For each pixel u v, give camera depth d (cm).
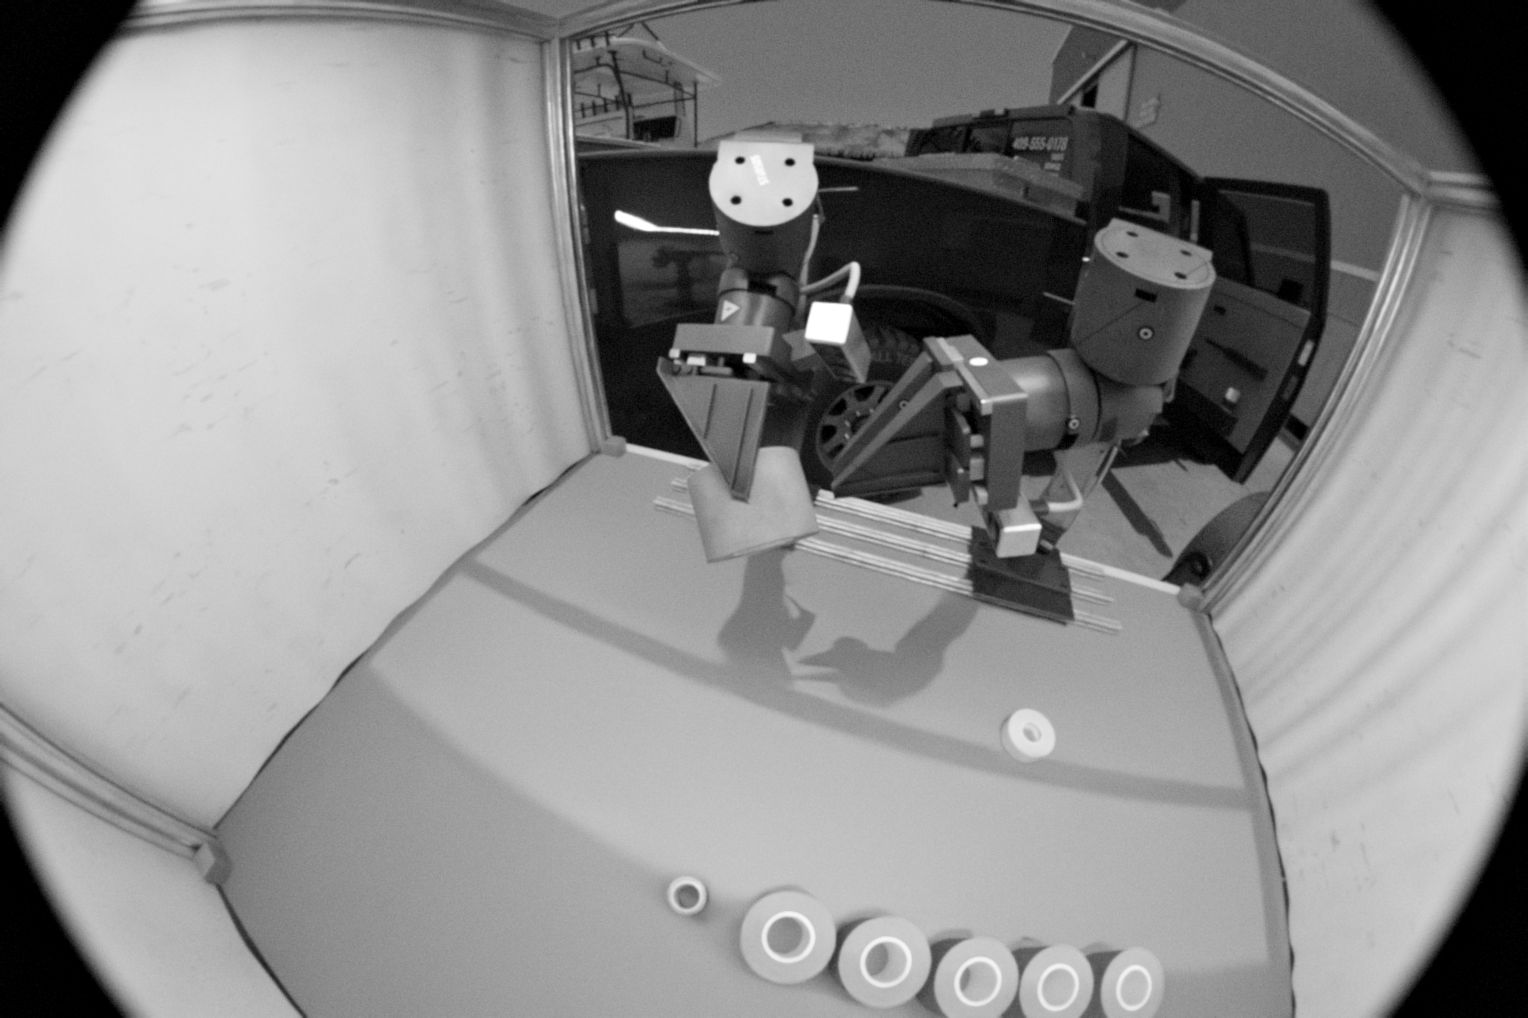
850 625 62.7
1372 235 180.7
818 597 66.8
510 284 62.7
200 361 23.3
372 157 32.7
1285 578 44.2
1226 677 51.0
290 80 18.3
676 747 47.5
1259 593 49.9
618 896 33.8
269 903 21.5
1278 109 271.4
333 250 34.2
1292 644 39.5
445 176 43.8
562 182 60.0
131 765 15.6
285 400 34.9
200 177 15.5
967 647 59.6
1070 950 23.7
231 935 15.5
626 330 129.0
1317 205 64.8
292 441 37.2
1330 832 20.1
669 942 30.7
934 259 133.6
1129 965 20.8
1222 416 137.9
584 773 43.9
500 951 27.2
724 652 58.4
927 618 63.9
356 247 36.8
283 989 19.6
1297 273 348.0
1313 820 23.6
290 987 15.5
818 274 130.4
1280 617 43.5
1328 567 35.0
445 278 51.3
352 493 46.9
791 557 73.6
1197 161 570.3
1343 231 230.6
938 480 25.7
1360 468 30.2
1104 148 118.0
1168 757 42.5
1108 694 51.8
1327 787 23.9
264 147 20.2
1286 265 370.2
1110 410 19.2
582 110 468.1
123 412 16.1
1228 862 28.6
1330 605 33.4
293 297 31.6
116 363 14.3
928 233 128.0
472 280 56.1
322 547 43.9
